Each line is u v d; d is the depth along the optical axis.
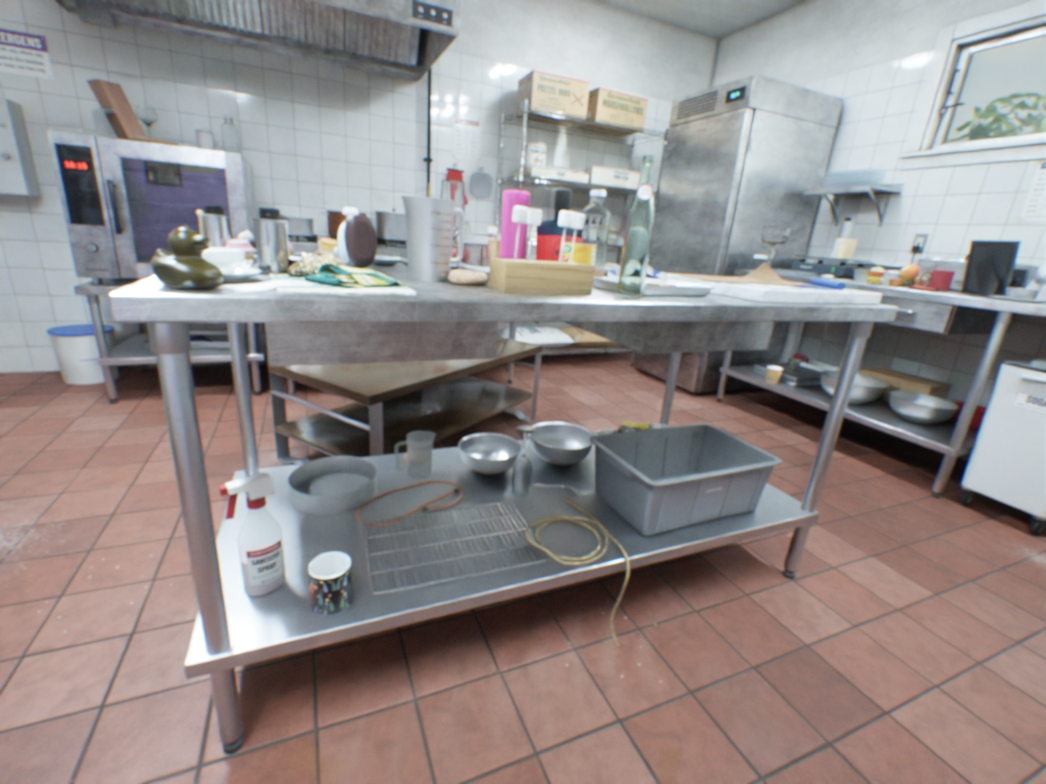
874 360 3.072
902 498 2.180
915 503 2.145
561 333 3.902
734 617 1.396
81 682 1.062
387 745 0.981
